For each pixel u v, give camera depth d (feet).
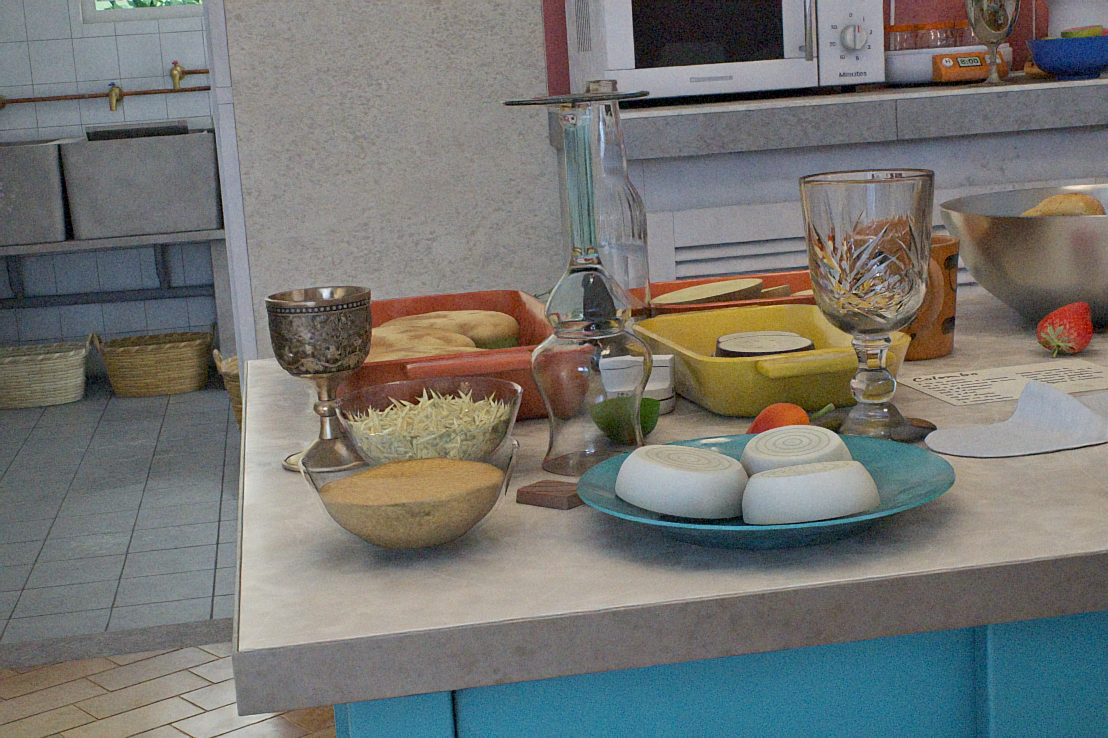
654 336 4.085
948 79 9.171
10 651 10.507
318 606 2.660
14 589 11.812
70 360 18.595
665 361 3.890
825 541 2.810
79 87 19.712
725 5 8.922
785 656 2.824
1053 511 2.915
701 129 8.378
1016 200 5.166
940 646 2.868
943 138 8.878
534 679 2.555
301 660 2.490
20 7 19.462
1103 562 2.682
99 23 19.634
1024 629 2.817
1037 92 8.638
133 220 18.171
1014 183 8.920
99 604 11.342
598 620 2.557
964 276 8.963
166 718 9.230
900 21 10.453
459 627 2.524
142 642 10.513
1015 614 2.671
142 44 19.751
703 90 8.945
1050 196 4.875
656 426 3.776
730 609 2.590
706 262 8.732
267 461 3.684
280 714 9.187
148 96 19.857
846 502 2.759
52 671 10.096
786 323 4.413
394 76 10.027
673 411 3.921
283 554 2.961
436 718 2.712
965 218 4.620
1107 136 9.028
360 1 9.924
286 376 4.706
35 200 17.958
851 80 9.071
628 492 2.928
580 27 9.459
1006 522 2.868
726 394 3.760
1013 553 2.697
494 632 2.533
